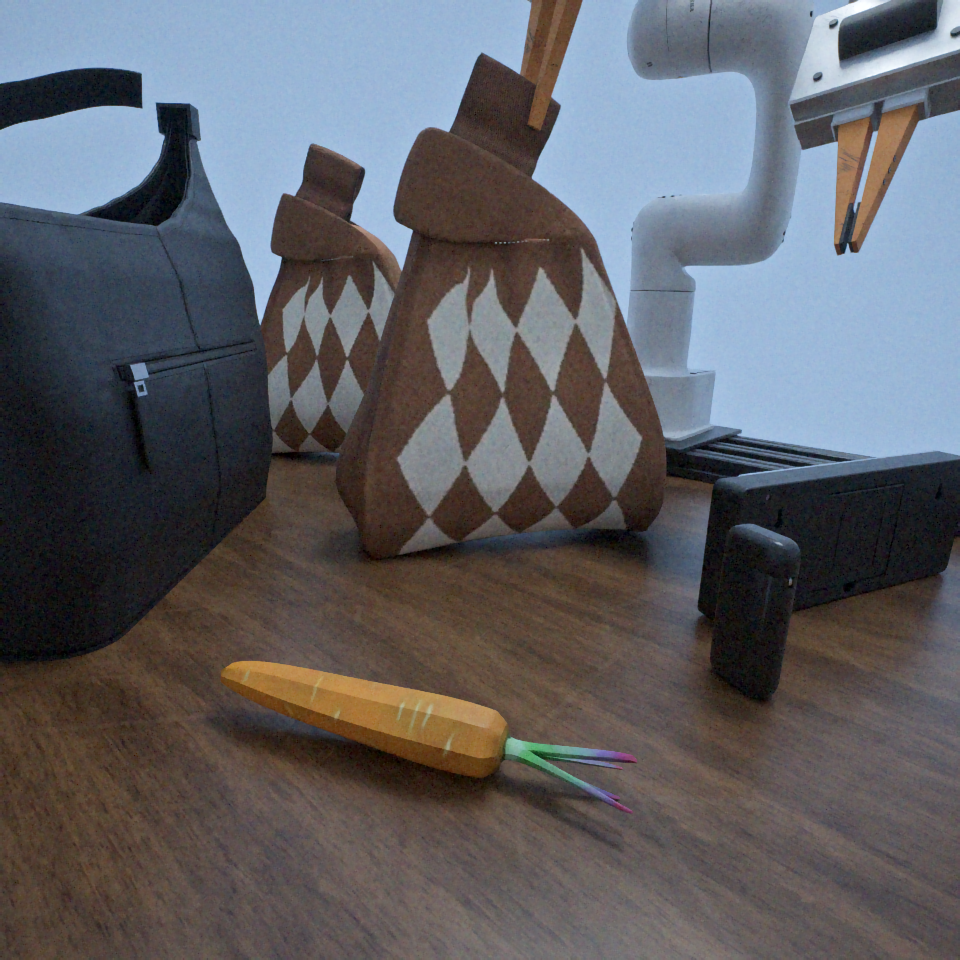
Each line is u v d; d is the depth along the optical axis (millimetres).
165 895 210
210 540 490
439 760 256
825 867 227
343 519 572
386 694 271
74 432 311
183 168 573
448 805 250
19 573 323
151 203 547
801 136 452
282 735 288
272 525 553
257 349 573
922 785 267
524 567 477
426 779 264
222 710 305
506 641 373
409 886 215
